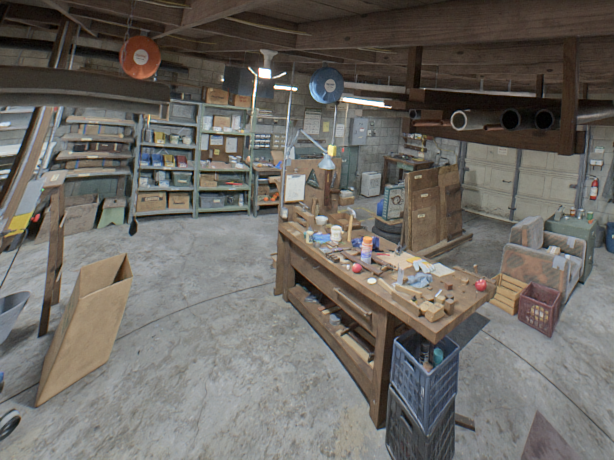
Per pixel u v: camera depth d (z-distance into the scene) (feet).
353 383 6.494
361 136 23.184
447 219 15.373
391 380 5.768
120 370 6.499
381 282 6.759
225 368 6.583
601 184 15.072
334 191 11.307
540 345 7.848
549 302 9.123
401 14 4.247
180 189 13.662
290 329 7.853
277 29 5.235
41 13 7.961
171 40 10.755
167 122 13.791
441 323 5.406
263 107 18.944
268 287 9.676
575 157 16.505
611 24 2.464
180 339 7.159
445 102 3.280
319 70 7.824
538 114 2.802
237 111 17.813
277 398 6.095
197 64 16.533
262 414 5.837
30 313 7.770
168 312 7.874
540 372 7.103
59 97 1.791
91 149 12.075
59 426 5.729
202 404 5.953
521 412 6.262
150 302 8.135
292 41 5.933
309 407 5.985
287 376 6.521
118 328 6.782
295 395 6.168
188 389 6.178
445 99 3.284
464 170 21.388
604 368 7.403
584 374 7.188
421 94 3.101
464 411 6.154
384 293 6.411
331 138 21.957
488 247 14.572
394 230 14.744
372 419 5.844
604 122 5.718
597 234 13.753
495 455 5.602
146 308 7.934
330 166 9.686
